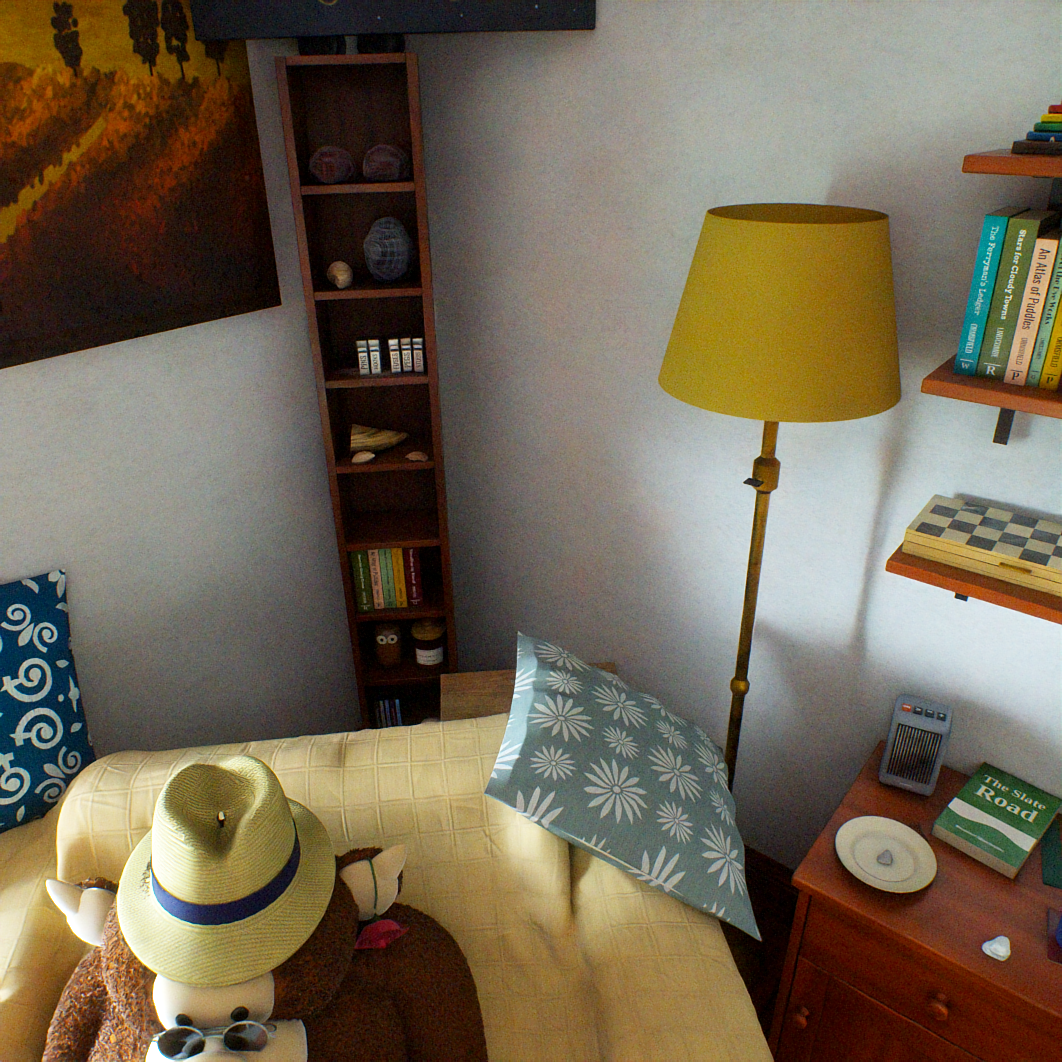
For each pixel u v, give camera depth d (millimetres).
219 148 1493
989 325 1053
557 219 1608
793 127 1270
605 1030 1090
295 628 2004
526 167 1610
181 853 893
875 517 1416
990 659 1374
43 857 1305
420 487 1918
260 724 2002
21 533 1448
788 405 1087
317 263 1608
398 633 1958
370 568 1848
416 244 1678
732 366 1105
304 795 1259
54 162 1292
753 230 1058
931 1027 1219
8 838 1341
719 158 1362
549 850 1278
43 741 1389
